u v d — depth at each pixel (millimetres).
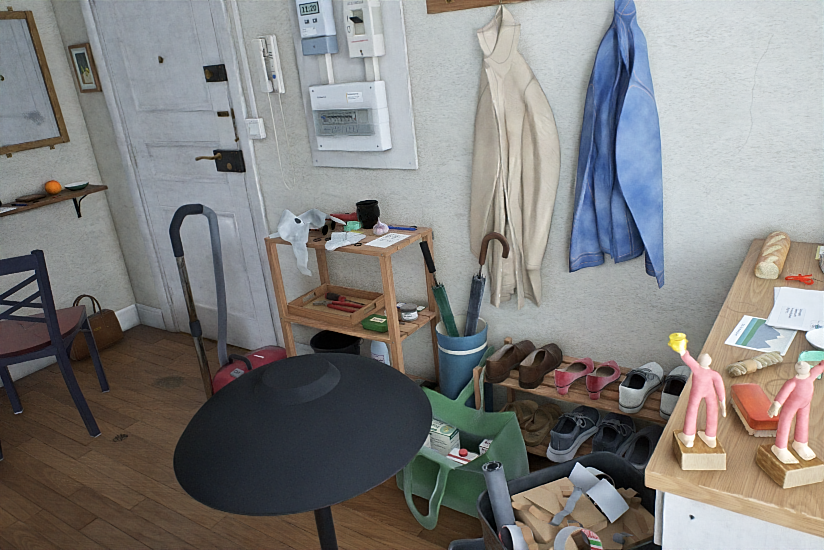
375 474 1015
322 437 1030
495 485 1366
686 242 1896
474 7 1985
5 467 2582
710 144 1764
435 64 2153
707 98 1728
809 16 1540
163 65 2945
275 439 1030
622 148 1724
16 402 2974
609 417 2168
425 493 2127
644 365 2034
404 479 2027
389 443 1054
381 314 2512
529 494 1427
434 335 2527
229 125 2835
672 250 1927
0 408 3056
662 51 1749
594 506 1382
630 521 1361
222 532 2101
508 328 2373
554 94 1960
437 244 2420
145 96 3102
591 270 2101
